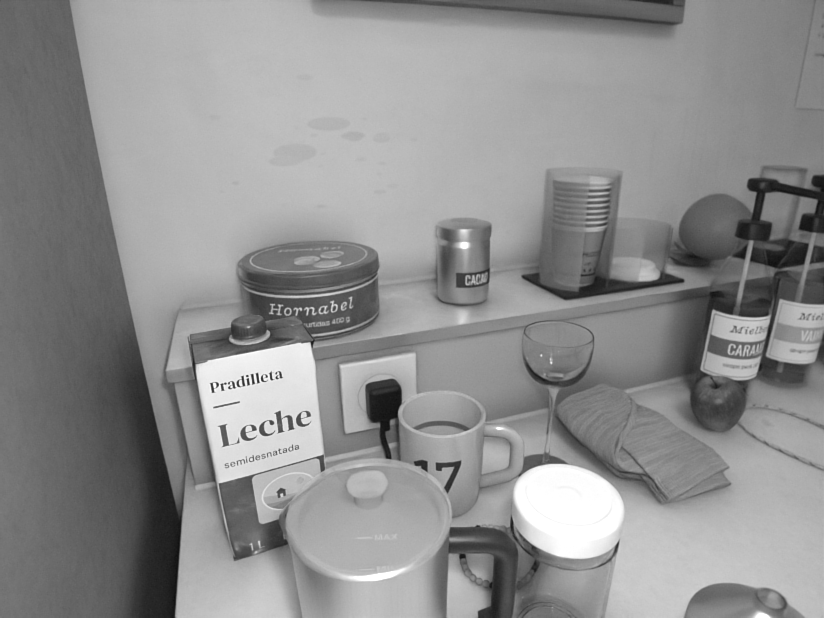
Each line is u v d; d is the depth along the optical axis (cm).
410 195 67.5
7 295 25.3
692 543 44.1
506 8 62.3
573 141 73.1
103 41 50.8
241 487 41.2
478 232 58.3
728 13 75.0
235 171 59.3
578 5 64.5
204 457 51.3
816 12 80.6
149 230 58.2
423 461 45.3
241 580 41.4
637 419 55.4
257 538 43.3
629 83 73.1
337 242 62.4
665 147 79.0
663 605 38.4
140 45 52.0
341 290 51.5
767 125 84.9
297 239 64.3
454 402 51.2
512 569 29.9
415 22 60.6
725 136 82.5
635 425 54.5
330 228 65.3
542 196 74.3
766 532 44.9
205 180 58.5
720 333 62.8
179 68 53.9
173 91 54.5
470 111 66.5
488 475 49.0
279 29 56.0
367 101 61.7
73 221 37.9
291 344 39.3
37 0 34.9
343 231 66.0
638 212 81.3
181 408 48.9
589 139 73.9
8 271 25.8
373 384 53.0
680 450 51.4
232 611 38.7
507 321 57.9
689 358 71.5
